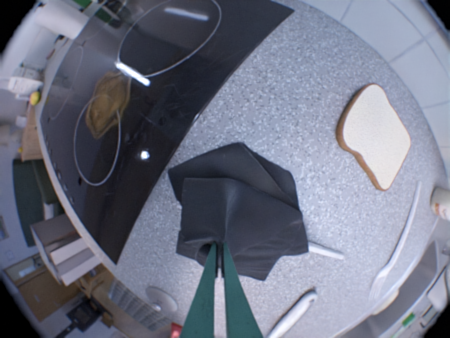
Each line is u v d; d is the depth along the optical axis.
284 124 0.161
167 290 0.202
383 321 0.193
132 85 0.176
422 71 0.070
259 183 0.157
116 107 0.181
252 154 0.160
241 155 0.155
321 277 0.166
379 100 0.127
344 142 0.140
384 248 0.148
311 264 0.167
